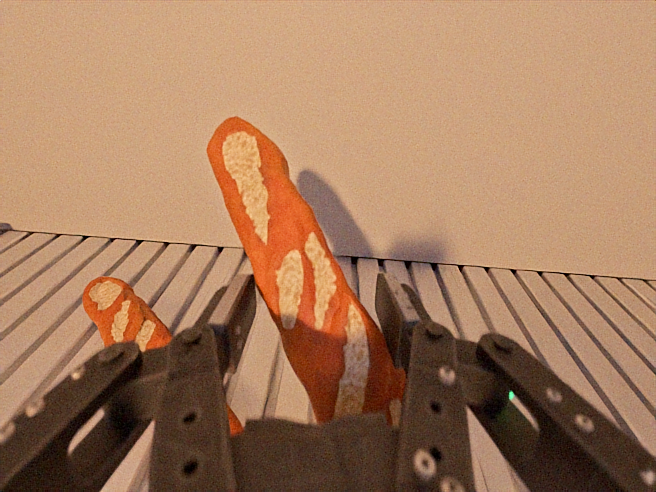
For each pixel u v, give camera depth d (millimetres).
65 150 264
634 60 199
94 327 243
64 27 201
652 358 250
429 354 72
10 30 204
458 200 280
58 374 213
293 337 103
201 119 240
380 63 207
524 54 200
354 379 99
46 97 233
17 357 213
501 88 214
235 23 196
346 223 305
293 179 273
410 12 188
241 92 224
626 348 257
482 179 264
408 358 86
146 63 214
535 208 282
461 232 306
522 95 217
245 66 212
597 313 290
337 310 104
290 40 201
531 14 186
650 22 185
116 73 219
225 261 315
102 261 302
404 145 246
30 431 51
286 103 228
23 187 293
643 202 272
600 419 56
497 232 304
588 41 193
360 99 224
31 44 209
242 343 101
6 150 266
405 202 284
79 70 219
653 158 244
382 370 98
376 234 313
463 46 198
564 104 220
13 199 304
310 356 99
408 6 186
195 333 76
